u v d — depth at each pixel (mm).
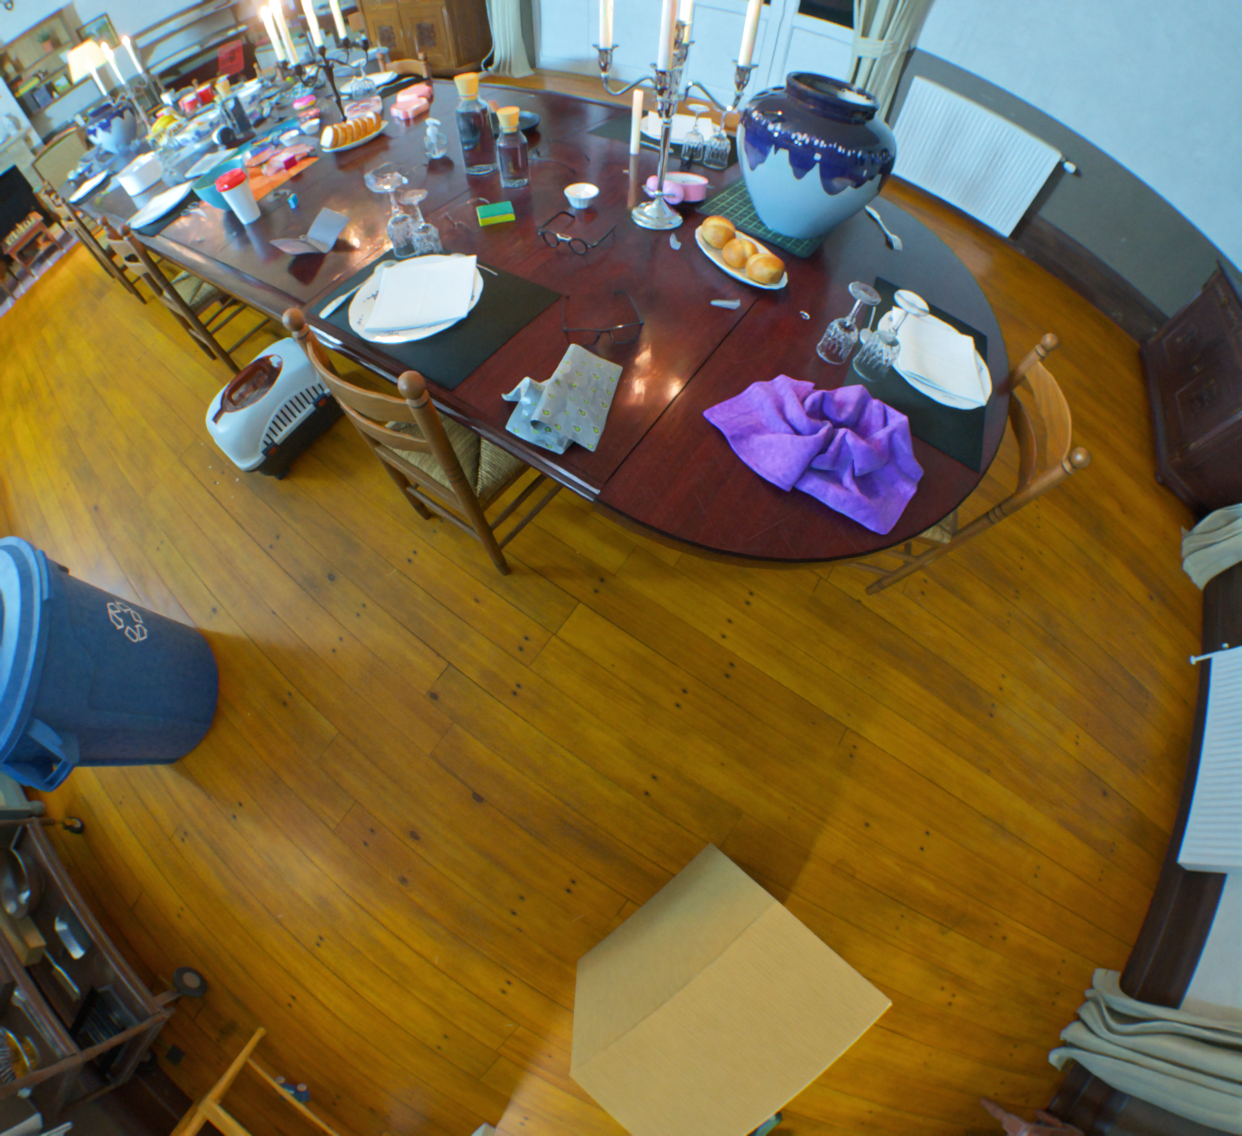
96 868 1035
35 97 1850
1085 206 1730
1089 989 852
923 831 1150
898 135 2145
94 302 2146
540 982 1026
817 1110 830
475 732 1277
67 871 1010
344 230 957
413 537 1486
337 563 1454
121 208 1222
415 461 1070
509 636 1376
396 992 997
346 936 1051
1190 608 1374
